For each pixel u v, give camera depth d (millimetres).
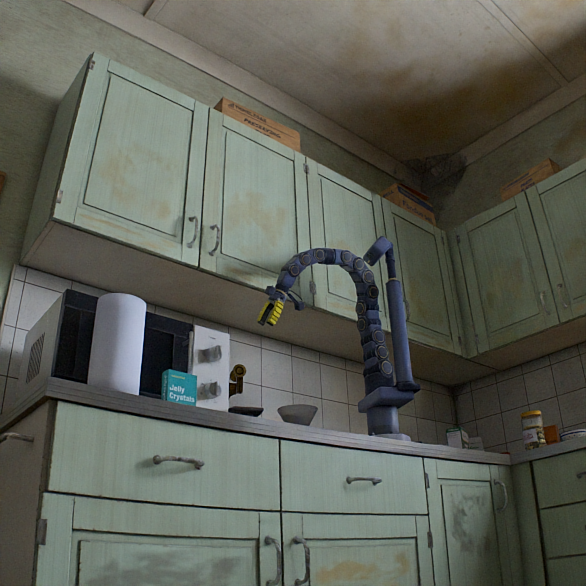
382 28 2468
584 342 2400
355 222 2339
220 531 1113
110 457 1028
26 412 1107
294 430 1333
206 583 1047
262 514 1194
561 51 2552
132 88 1812
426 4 2344
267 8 2362
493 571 1634
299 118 2923
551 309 2251
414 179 3446
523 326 2337
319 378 2311
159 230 1670
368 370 1867
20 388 1397
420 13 2389
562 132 2779
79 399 1024
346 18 2418
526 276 2393
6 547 1029
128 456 1052
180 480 1103
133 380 1150
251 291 1862
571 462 1735
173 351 1392
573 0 2279
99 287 1808
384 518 1422
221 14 2381
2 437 1022
